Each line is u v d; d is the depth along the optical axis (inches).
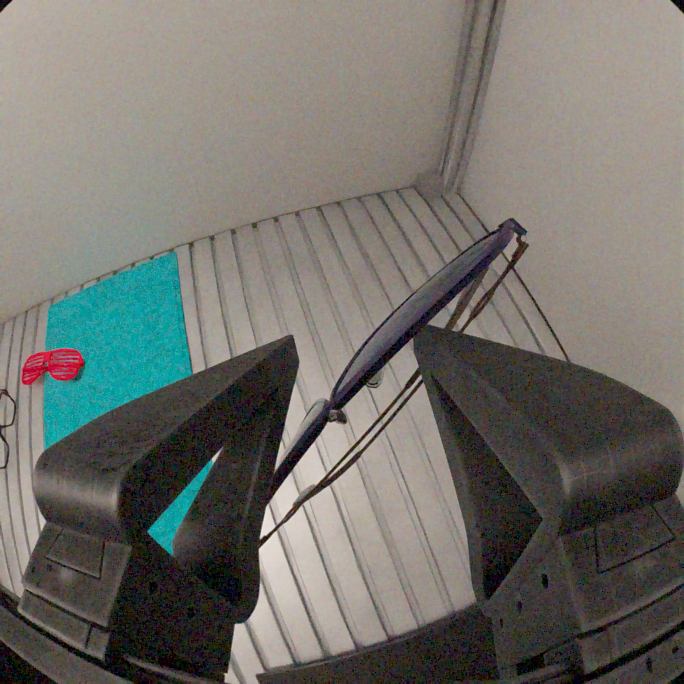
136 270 22.14
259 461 3.10
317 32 13.53
